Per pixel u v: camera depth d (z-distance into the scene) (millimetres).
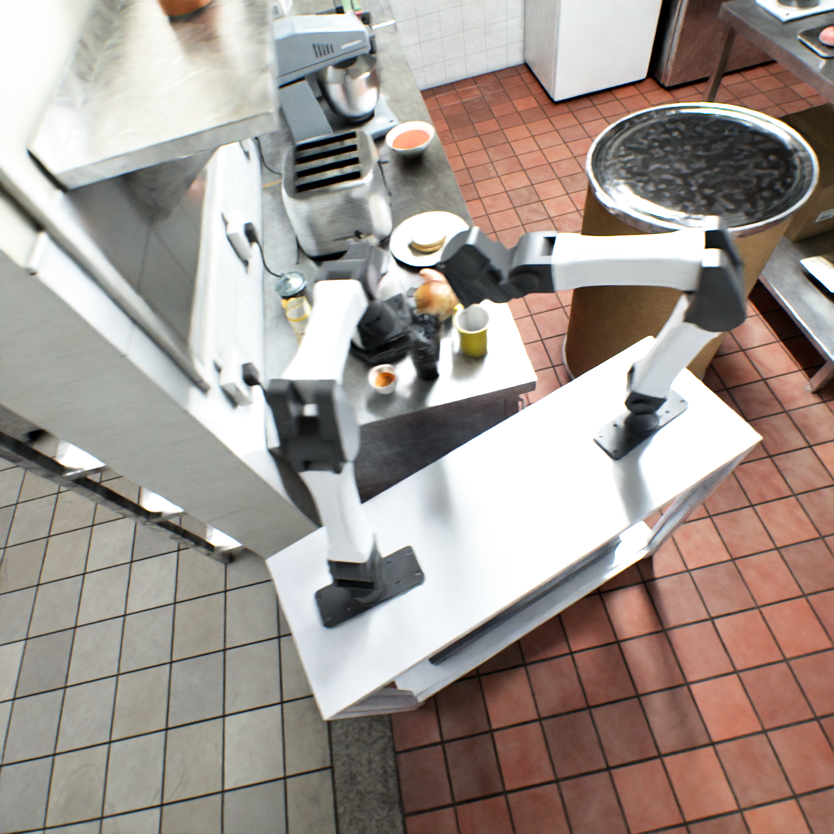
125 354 647
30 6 628
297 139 1602
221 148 1223
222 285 1051
